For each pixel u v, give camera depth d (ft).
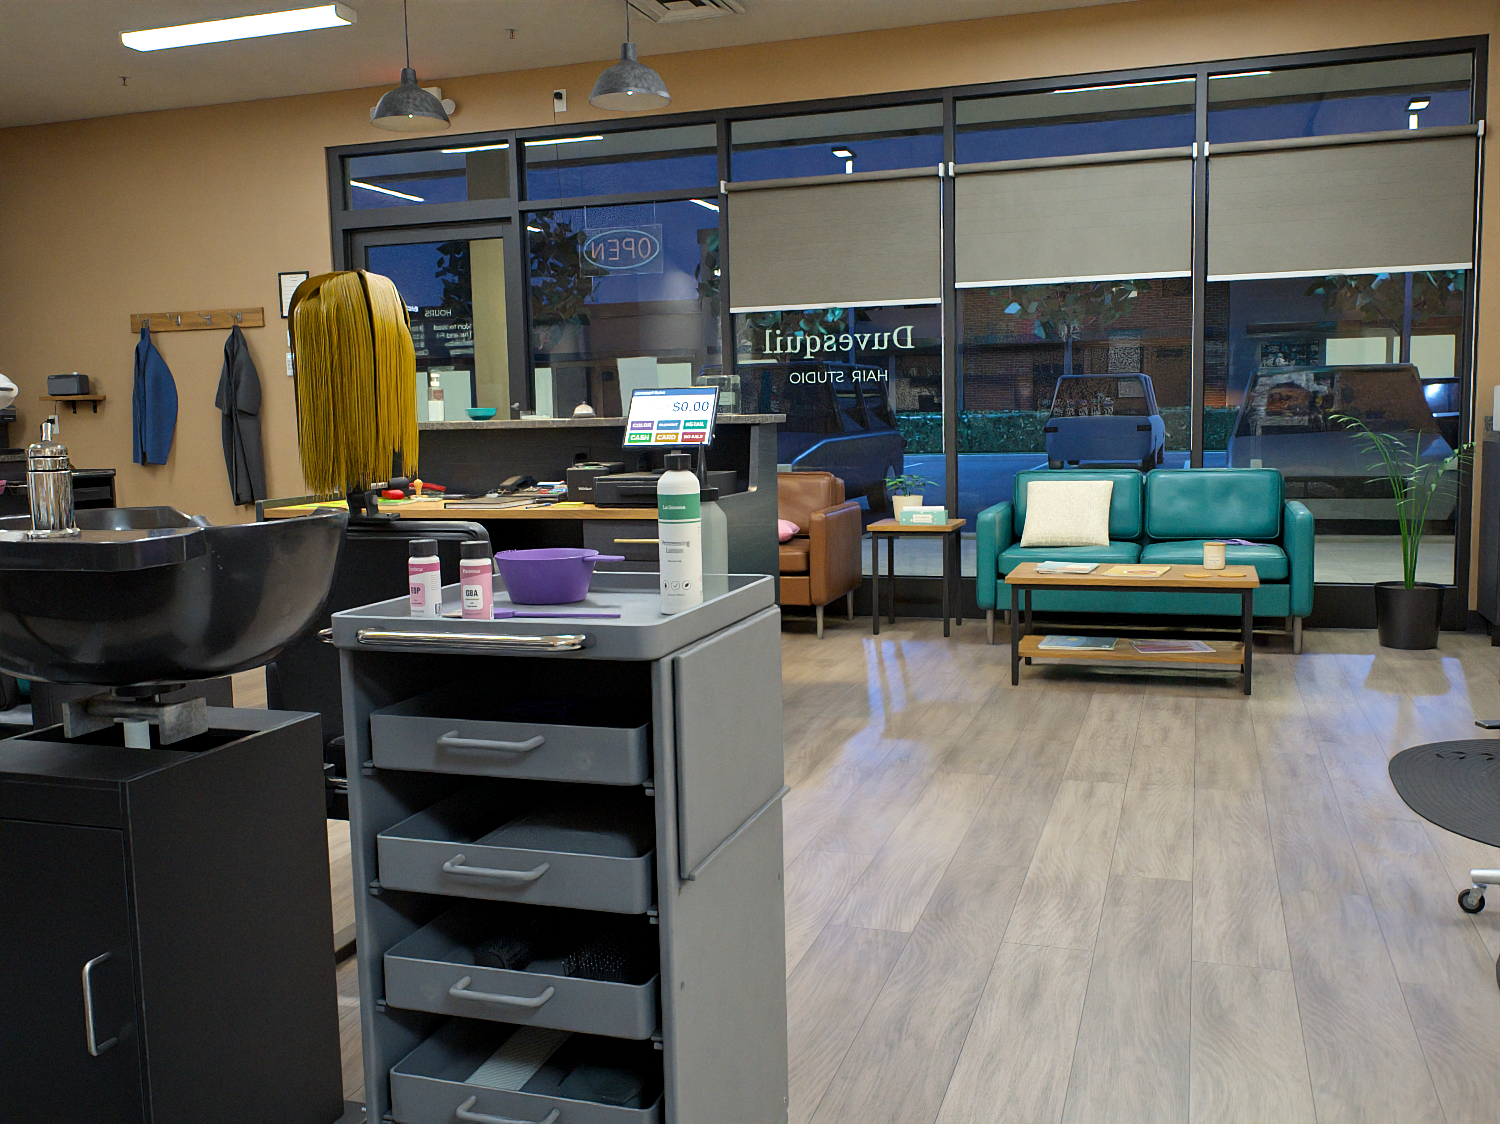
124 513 6.850
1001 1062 7.176
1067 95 28.598
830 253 22.220
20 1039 5.656
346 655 4.764
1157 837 10.830
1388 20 19.305
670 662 4.441
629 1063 5.211
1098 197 20.825
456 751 4.667
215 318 26.025
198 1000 5.718
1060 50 20.734
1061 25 20.689
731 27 21.245
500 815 5.647
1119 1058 7.190
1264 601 18.397
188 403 26.523
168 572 5.426
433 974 4.801
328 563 6.099
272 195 25.395
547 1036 5.514
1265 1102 6.706
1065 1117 6.607
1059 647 16.997
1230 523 19.802
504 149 32.992
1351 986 8.006
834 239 22.177
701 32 21.486
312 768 6.435
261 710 6.568
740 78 22.345
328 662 7.998
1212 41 20.054
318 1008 6.503
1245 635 15.915
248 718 6.396
